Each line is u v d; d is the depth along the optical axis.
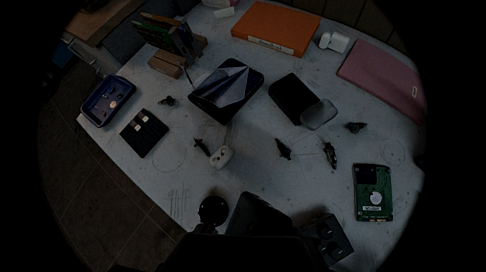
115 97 0.441
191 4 0.530
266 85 0.394
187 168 0.349
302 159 0.325
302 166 0.320
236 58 0.435
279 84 0.344
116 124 0.413
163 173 0.351
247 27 0.442
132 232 1.033
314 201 0.296
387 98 0.334
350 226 0.272
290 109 0.327
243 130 0.362
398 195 0.275
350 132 0.330
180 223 0.312
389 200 0.268
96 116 0.427
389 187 0.275
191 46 0.426
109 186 1.166
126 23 0.443
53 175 1.268
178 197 0.330
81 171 1.241
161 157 0.365
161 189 0.340
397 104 0.326
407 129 0.314
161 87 0.434
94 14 0.426
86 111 0.433
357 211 0.272
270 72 0.406
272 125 0.357
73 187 1.201
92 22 0.407
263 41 0.425
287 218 0.093
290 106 0.326
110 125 0.415
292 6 0.487
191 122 0.385
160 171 0.354
